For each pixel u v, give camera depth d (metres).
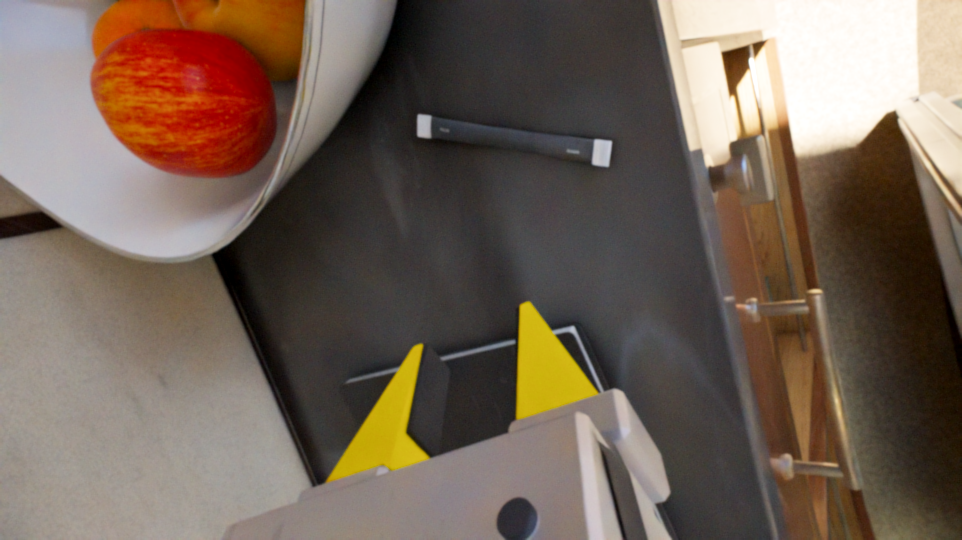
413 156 0.326
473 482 0.091
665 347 0.289
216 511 0.424
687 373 0.288
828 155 0.962
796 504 0.431
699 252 0.263
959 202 0.442
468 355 0.343
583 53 0.257
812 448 0.687
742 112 0.886
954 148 0.546
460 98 0.297
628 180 0.268
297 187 0.383
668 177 0.258
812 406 0.761
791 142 0.868
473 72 0.288
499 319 0.337
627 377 0.307
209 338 0.434
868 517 1.021
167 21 0.295
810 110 0.952
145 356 0.396
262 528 0.108
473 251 0.328
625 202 0.272
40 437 0.351
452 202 0.323
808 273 0.922
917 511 1.106
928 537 1.116
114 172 0.321
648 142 0.257
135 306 0.395
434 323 0.365
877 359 1.038
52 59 0.336
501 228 0.313
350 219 0.369
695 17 0.354
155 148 0.239
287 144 0.199
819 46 0.916
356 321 0.402
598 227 0.284
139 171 0.323
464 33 0.283
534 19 0.263
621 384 0.310
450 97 0.300
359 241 0.372
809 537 0.454
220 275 0.449
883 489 1.119
